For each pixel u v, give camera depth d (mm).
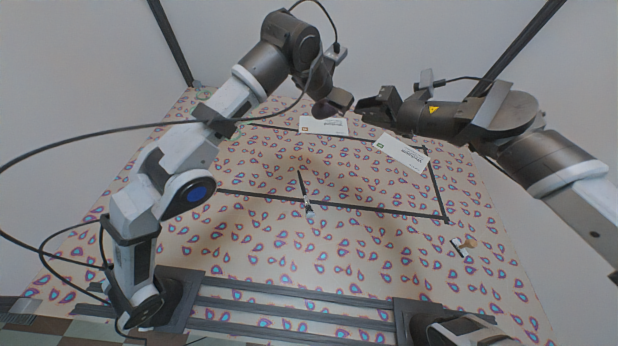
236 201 648
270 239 588
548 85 595
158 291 369
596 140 480
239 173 710
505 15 641
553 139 207
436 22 674
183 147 243
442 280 559
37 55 450
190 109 865
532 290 562
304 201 648
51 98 482
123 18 624
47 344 960
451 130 279
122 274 297
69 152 531
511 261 603
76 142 544
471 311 522
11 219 444
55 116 493
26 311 445
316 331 475
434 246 612
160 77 795
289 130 850
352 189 706
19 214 455
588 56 515
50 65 473
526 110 221
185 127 253
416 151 829
